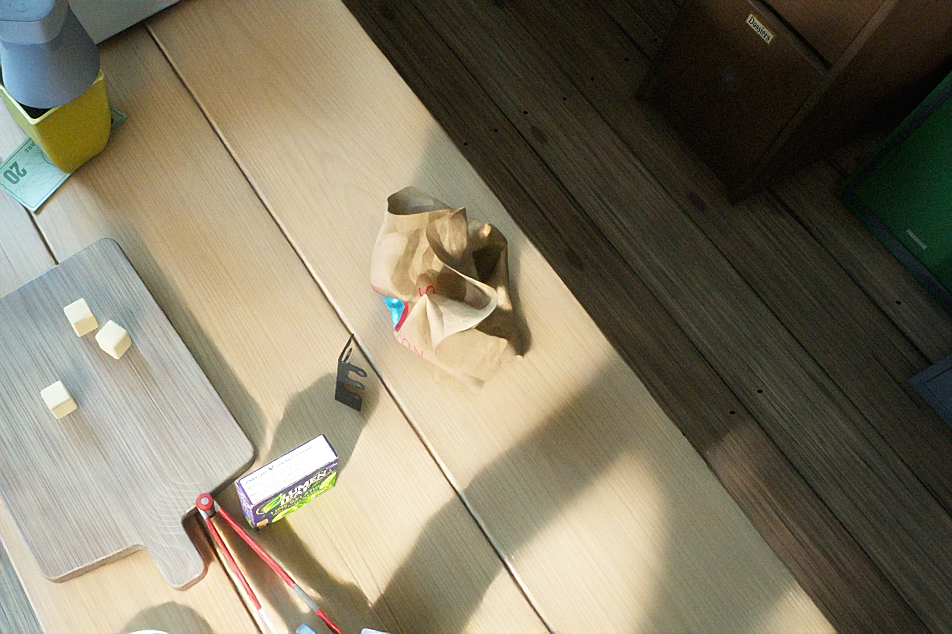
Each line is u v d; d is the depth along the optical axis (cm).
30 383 68.2
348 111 74.3
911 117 145.0
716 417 156.6
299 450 58.4
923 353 155.7
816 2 131.9
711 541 60.5
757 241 165.3
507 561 61.9
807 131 150.5
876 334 157.5
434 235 59.7
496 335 63.5
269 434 66.8
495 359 63.9
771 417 155.4
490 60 184.3
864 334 157.7
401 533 63.3
